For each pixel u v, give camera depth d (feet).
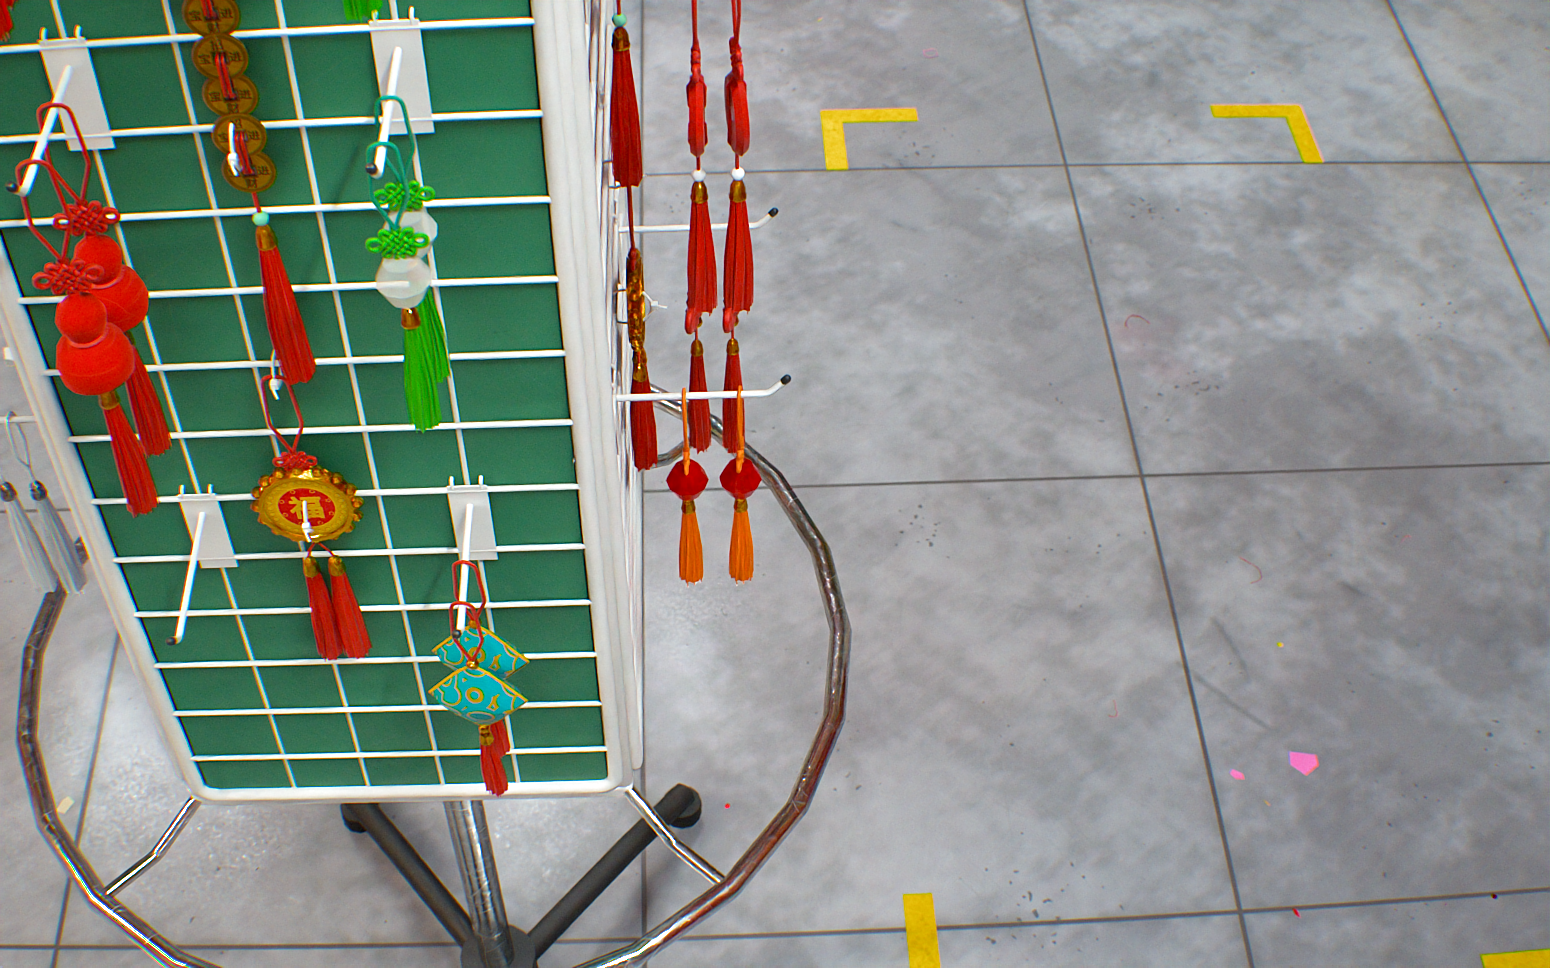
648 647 7.002
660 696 6.855
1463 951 6.138
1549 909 6.236
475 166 2.909
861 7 9.762
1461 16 9.799
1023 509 7.454
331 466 3.386
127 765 6.634
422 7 2.691
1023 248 8.491
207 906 6.257
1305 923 6.222
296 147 2.863
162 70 2.743
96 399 3.235
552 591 3.669
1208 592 7.175
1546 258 8.486
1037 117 9.139
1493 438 7.718
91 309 2.741
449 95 2.808
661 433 7.725
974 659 6.967
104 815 6.491
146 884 6.309
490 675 3.441
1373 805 6.531
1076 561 7.278
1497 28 9.733
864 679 6.907
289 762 4.060
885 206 8.682
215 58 2.734
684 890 6.322
